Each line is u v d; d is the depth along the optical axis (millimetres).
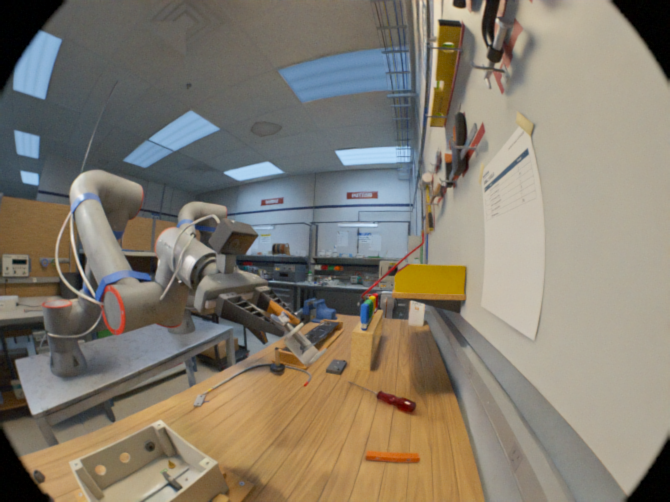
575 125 95
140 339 663
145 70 1036
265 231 4557
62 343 258
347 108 2176
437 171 931
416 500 194
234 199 4857
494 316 318
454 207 649
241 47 1168
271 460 289
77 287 935
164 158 2947
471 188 459
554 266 161
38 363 185
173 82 1350
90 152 1906
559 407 105
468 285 493
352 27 1052
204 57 1170
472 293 457
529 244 214
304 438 366
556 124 122
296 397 528
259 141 2906
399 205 3779
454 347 572
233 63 1339
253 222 4659
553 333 149
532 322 193
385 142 2919
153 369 518
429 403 486
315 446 344
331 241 4127
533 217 202
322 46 1263
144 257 1795
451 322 753
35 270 597
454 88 446
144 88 1259
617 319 66
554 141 134
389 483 242
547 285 172
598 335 84
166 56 992
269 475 250
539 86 125
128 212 437
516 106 189
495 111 256
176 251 319
